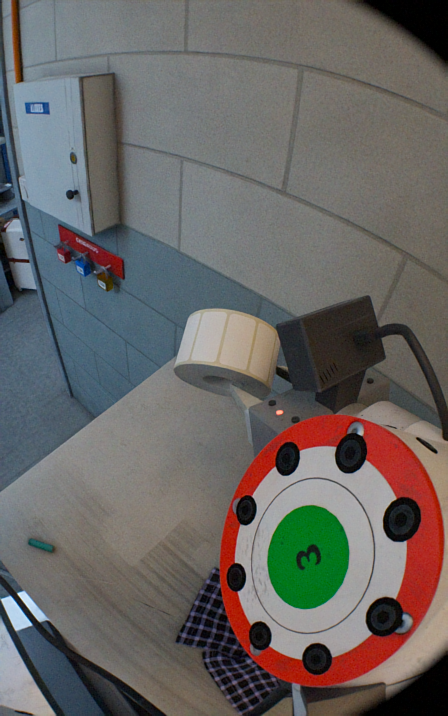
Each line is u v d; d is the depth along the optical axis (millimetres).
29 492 661
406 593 51
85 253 963
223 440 754
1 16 585
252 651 80
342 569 69
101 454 727
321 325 206
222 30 354
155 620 506
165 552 595
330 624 64
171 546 603
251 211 539
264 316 649
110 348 1222
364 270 451
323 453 89
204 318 346
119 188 731
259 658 77
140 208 723
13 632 531
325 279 510
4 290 2323
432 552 50
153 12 389
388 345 481
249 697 391
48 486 673
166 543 606
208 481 692
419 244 364
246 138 461
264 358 332
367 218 403
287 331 220
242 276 634
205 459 724
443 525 53
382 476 70
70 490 671
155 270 809
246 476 115
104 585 547
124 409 802
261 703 103
